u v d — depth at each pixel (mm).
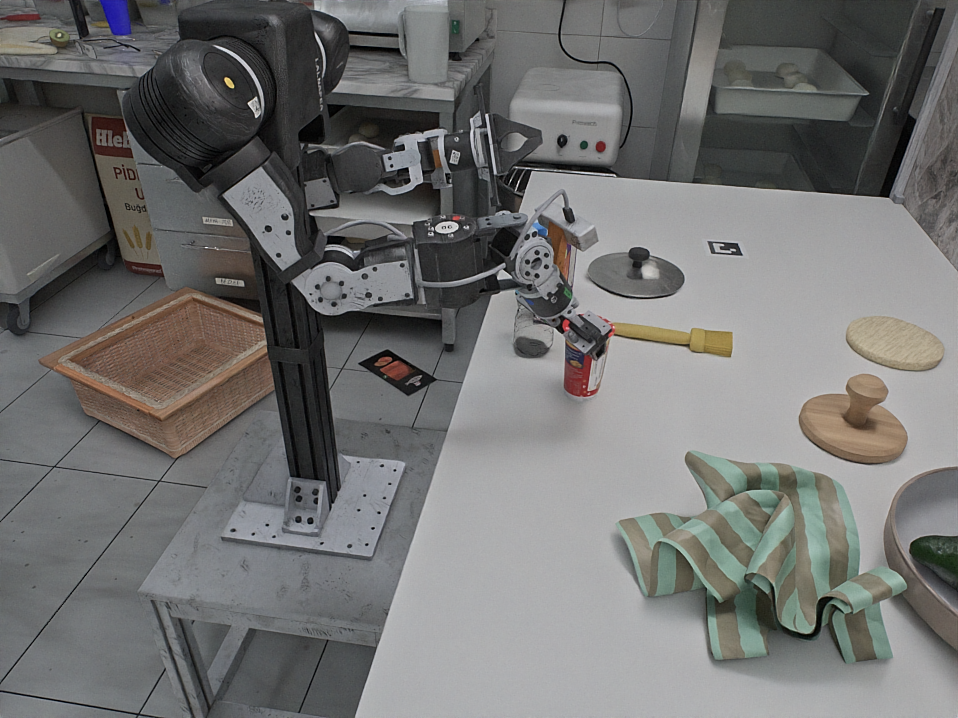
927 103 1559
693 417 995
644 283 1282
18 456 2016
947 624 675
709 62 1853
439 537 806
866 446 922
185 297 2371
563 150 2187
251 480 1285
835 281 1341
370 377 2364
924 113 1570
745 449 943
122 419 2060
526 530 817
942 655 702
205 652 1532
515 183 2446
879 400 919
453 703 647
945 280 1354
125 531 1801
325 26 936
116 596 1643
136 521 1828
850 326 1175
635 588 755
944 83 1533
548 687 662
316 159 1090
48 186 2529
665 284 1288
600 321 888
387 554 1154
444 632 706
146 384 2268
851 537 753
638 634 710
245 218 751
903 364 1097
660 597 747
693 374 1081
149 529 1807
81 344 2137
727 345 1117
